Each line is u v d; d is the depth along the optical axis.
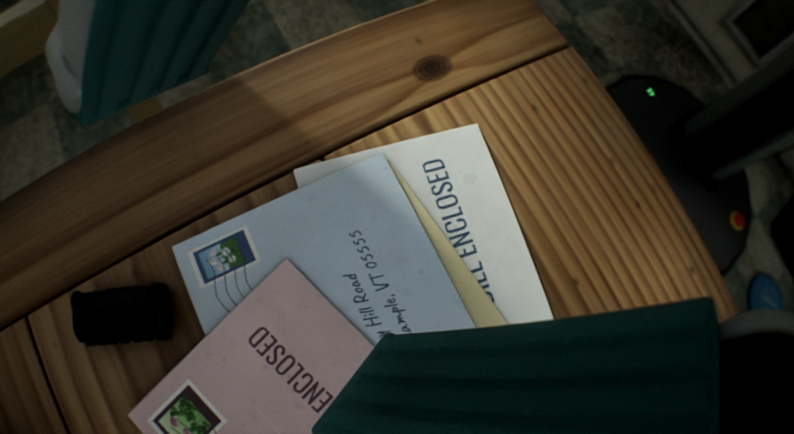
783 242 1.159
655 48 1.313
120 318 0.166
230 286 0.183
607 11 1.327
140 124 0.206
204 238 0.188
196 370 0.168
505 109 0.238
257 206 0.203
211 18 0.051
